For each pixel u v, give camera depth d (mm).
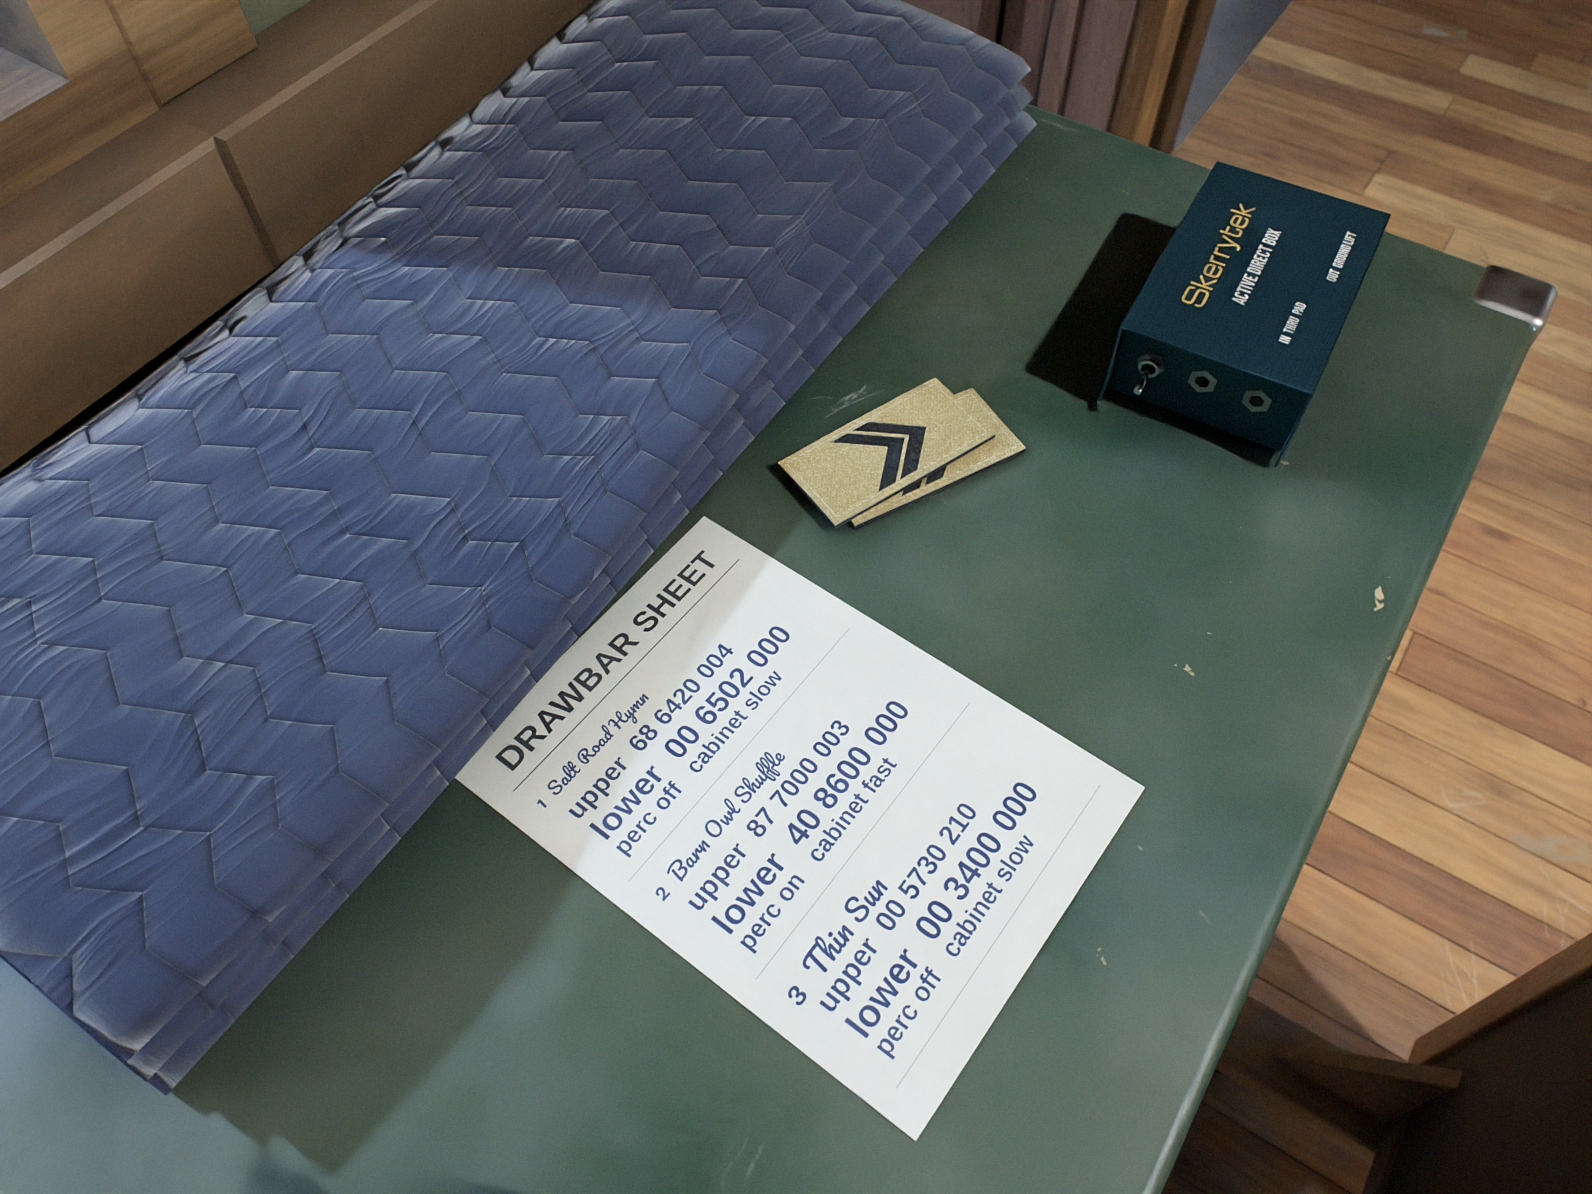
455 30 618
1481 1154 961
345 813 388
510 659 431
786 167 581
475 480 474
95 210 502
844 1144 370
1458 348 566
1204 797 435
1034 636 475
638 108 602
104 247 509
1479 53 2499
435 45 611
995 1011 391
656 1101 377
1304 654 470
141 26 517
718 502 515
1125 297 587
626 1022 391
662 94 605
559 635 454
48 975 353
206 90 551
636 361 512
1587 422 1910
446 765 421
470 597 443
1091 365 560
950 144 596
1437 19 2572
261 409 493
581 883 418
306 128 568
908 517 509
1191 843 425
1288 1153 1303
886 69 611
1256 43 2521
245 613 427
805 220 566
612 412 495
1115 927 408
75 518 451
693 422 496
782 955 402
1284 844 425
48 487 462
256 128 545
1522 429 1902
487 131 598
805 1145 370
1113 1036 388
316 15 587
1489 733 1594
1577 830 1515
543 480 475
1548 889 1471
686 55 616
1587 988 932
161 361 612
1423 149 2314
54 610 419
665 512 488
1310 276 522
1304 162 2293
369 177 614
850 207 571
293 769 392
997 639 474
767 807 433
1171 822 430
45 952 355
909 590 488
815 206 570
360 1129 373
